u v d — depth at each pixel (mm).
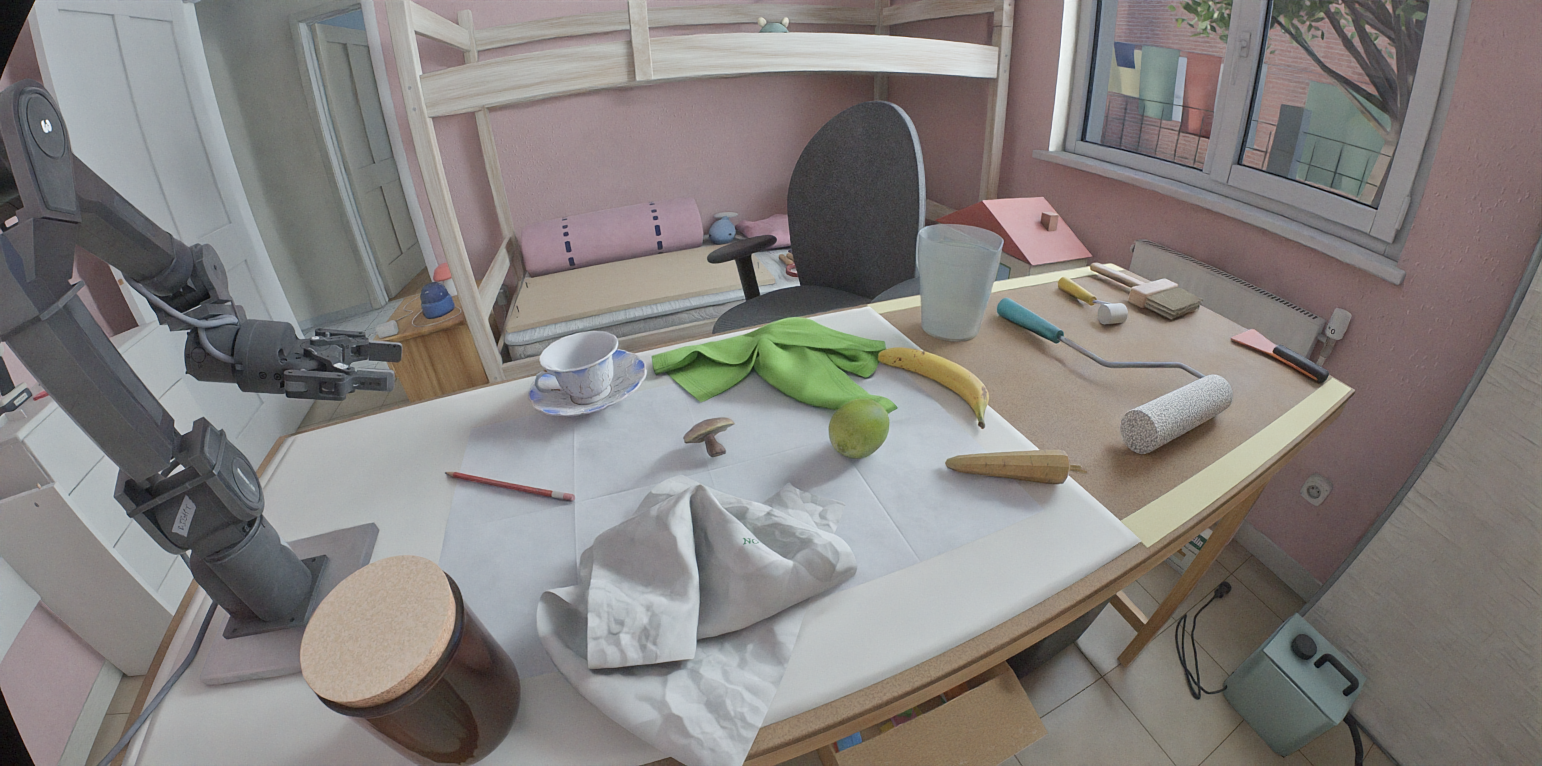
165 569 831
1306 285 959
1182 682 935
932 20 2015
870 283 1520
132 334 861
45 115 100
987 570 383
